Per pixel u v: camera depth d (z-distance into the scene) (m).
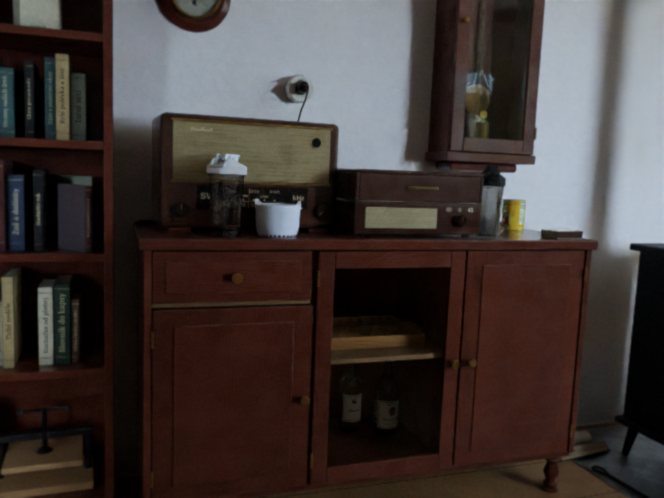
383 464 1.716
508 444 1.843
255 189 1.645
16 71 1.694
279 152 1.654
